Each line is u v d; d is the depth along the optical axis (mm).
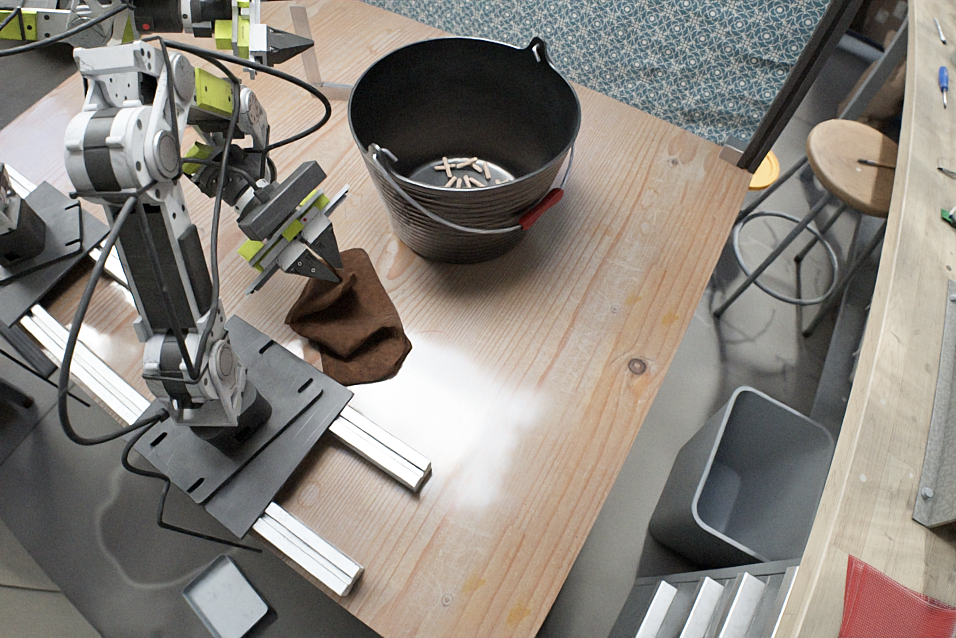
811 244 1740
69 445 1452
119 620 1232
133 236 458
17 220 729
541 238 884
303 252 675
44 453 1435
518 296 826
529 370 764
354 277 718
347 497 670
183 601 1267
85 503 1373
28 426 1473
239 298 811
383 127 822
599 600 1302
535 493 679
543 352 779
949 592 496
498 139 917
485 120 899
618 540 1376
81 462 1429
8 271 761
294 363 699
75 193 398
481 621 603
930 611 481
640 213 917
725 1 798
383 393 741
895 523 539
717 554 1165
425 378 754
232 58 443
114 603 1251
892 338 660
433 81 836
